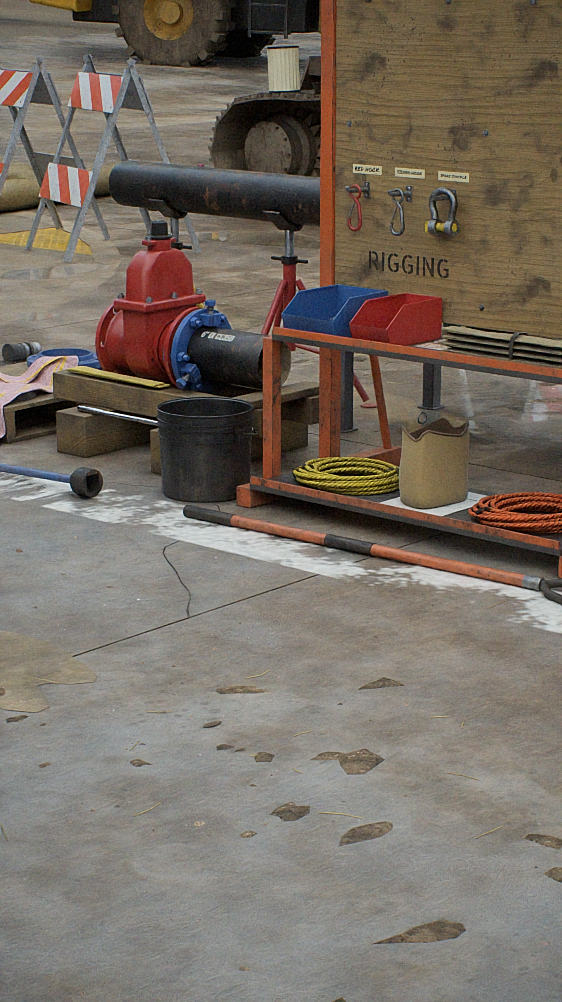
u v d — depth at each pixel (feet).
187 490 20.848
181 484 20.862
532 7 18.913
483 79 19.409
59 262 37.274
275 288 34.370
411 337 19.867
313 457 22.749
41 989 11.023
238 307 32.501
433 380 25.083
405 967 11.265
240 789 13.668
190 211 25.814
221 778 13.851
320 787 13.702
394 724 14.828
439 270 20.159
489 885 12.259
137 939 11.583
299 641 16.626
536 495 19.532
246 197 24.961
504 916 11.864
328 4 20.386
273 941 11.560
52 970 11.230
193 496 20.845
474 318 19.995
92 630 16.895
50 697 15.365
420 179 20.104
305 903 12.024
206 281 35.106
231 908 11.960
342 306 20.960
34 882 12.295
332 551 19.147
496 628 16.953
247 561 18.828
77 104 38.216
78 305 32.673
